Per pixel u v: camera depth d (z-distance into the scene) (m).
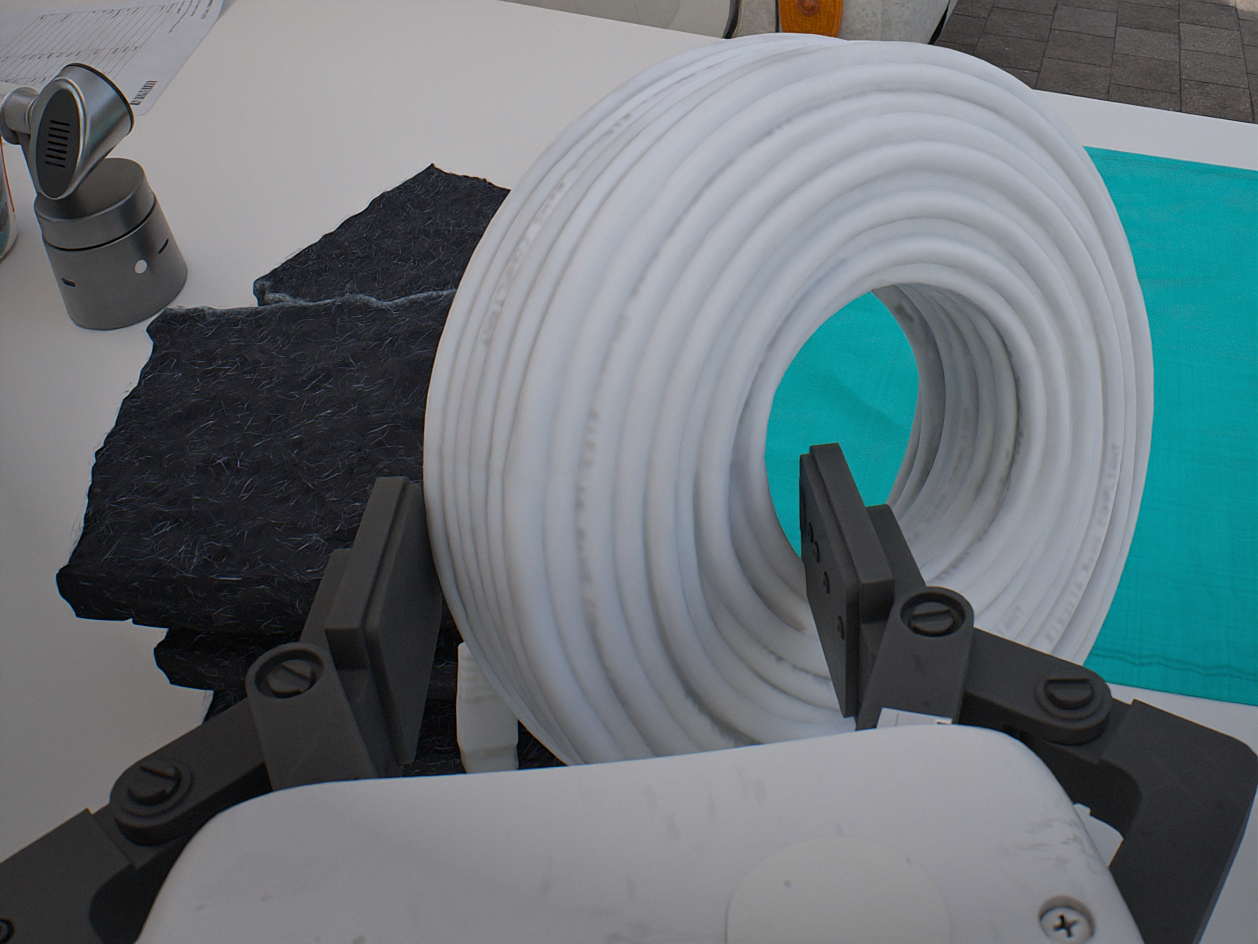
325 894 0.070
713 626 0.149
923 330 0.234
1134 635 0.295
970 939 0.069
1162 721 0.109
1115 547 0.205
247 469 0.216
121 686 0.254
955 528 0.201
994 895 0.074
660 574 0.142
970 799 0.086
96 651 0.264
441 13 0.757
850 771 0.090
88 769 0.227
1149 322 0.444
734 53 0.202
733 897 0.073
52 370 0.380
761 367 0.167
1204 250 0.494
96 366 0.386
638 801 0.086
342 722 0.100
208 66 0.663
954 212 0.192
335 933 0.066
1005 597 0.188
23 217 0.482
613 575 0.139
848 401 0.401
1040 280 0.206
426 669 0.138
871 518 0.154
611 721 0.134
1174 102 2.061
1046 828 0.082
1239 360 0.417
